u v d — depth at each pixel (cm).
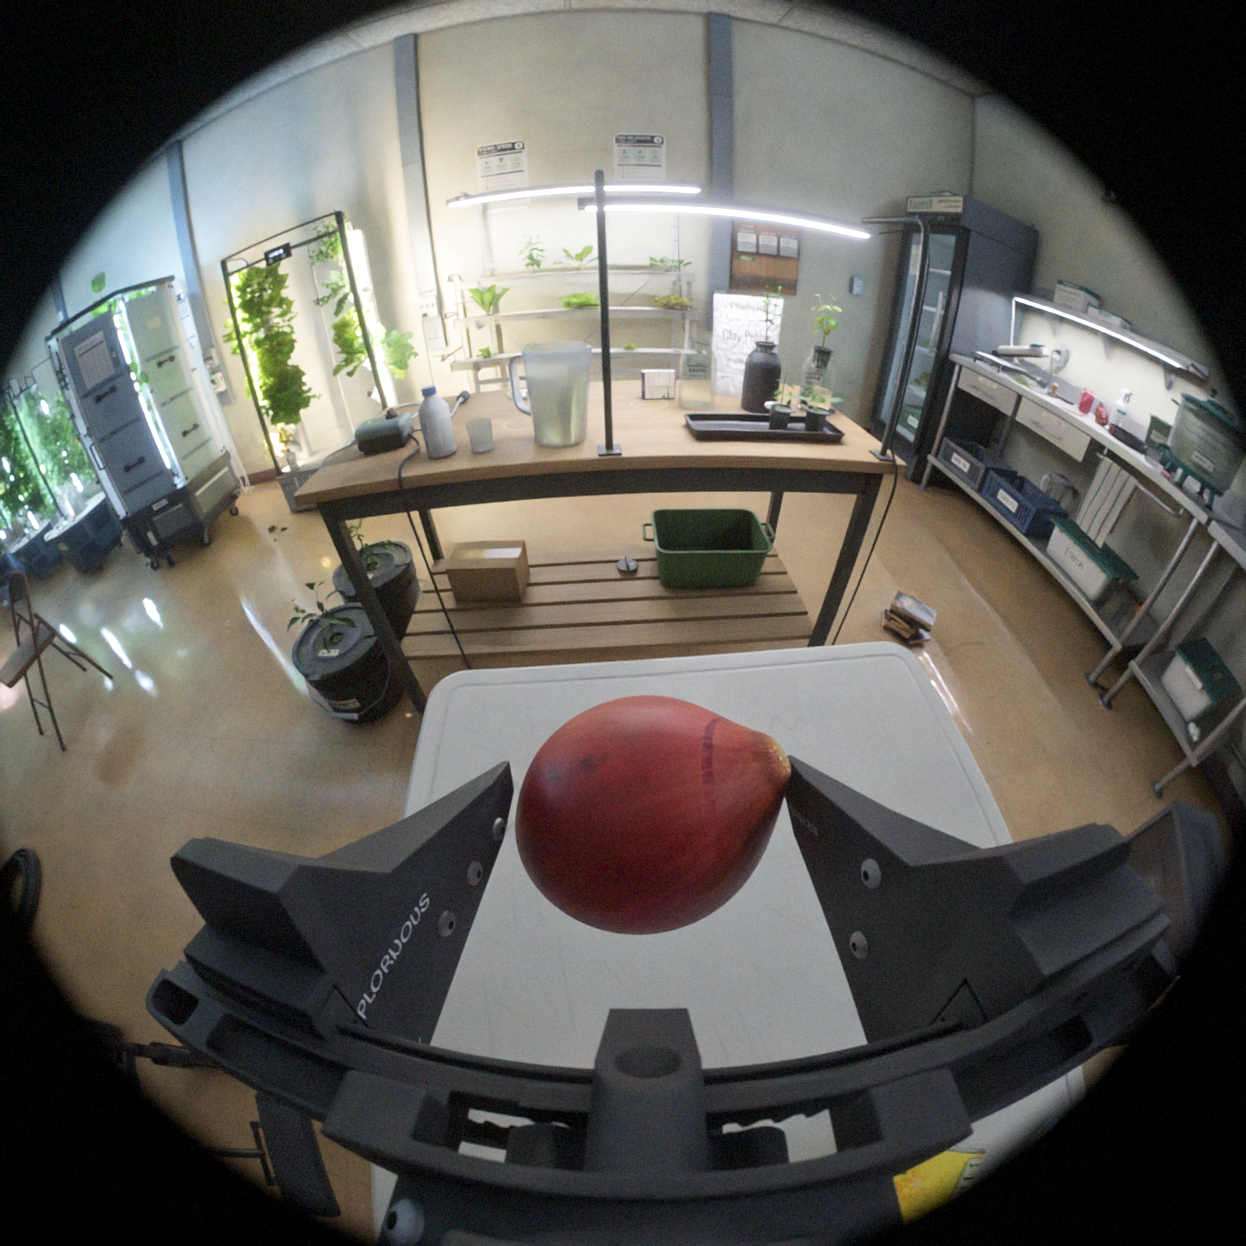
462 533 214.1
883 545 199.9
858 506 93.5
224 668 152.1
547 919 32.3
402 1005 6.3
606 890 9.4
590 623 130.8
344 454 93.5
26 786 94.0
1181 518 100.9
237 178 136.8
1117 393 122.4
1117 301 99.8
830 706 46.6
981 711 127.7
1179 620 107.7
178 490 195.3
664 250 218.2
